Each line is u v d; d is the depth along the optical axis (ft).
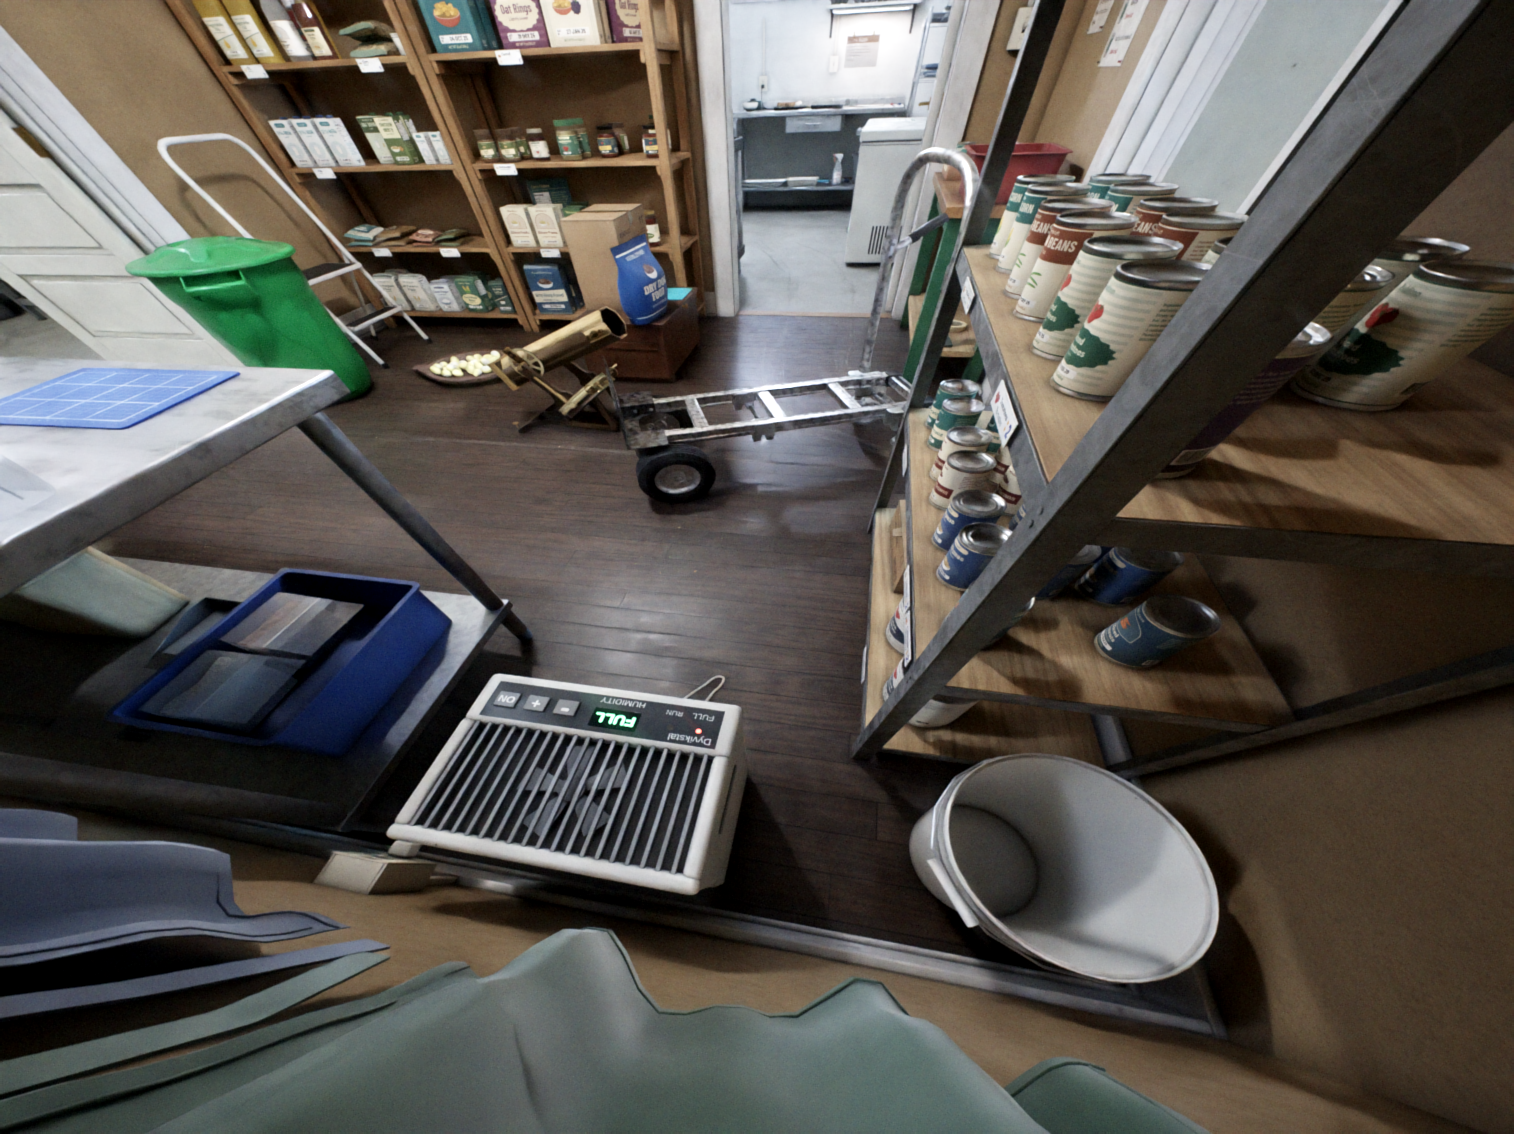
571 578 4.808
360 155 7.738
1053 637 2.241
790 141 16.803
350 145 7.569
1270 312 0.685
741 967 1.771
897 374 5.872
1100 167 4.627
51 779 1.577
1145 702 2.000
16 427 1.831
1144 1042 1.725
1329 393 1.385
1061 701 2.019
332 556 5.152
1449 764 1.546
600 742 1.958
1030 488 1.263
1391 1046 1.565
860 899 2.861
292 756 2.965
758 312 10.071
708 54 6.777
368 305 9.760
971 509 2.392
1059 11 2.055
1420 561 1.052
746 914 2.808
